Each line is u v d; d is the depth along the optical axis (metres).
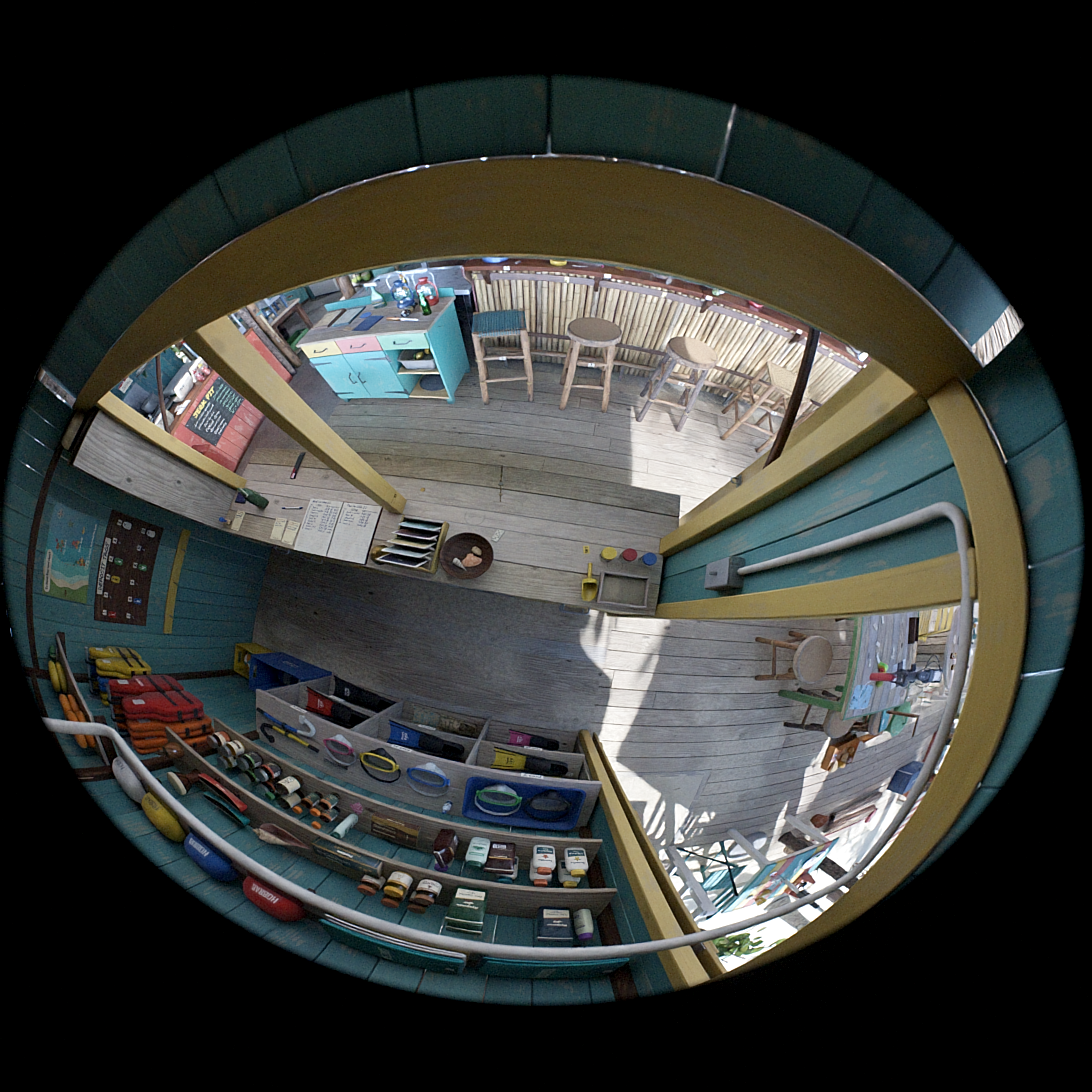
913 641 1.155
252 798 0.436
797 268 0.127
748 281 0.165
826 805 1.407
